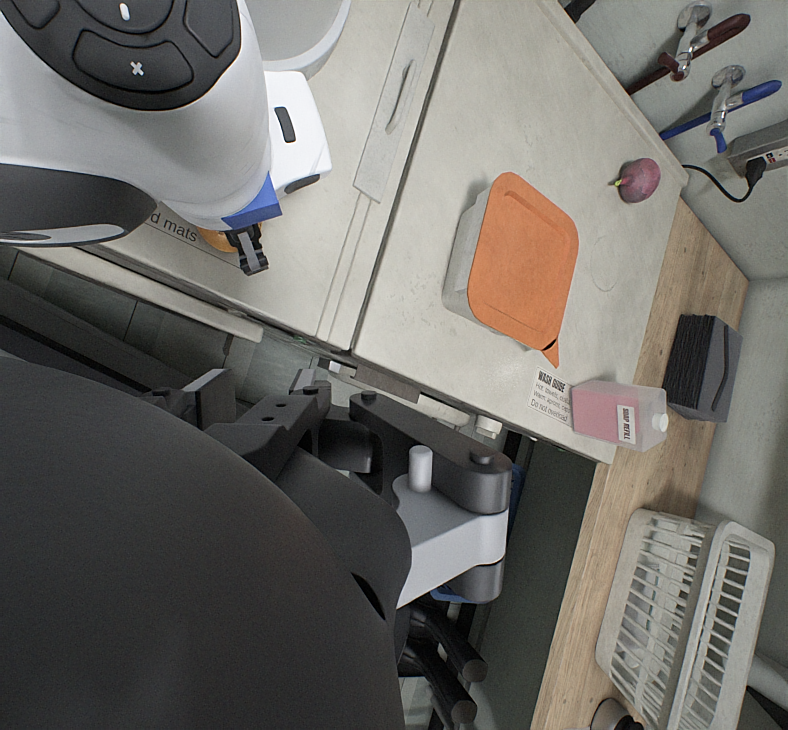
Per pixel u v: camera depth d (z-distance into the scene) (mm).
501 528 71
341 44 490
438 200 578
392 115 524
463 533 67
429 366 593
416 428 88
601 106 736
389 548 51
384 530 53
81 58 114
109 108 122
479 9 586
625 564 1002
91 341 986
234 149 167
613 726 984
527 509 1773
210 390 126
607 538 993
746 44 665
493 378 658
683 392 1012
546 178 681
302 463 71
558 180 696
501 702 1609
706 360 983
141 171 160
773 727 955
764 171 827
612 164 765
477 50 590
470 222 556
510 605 1706
